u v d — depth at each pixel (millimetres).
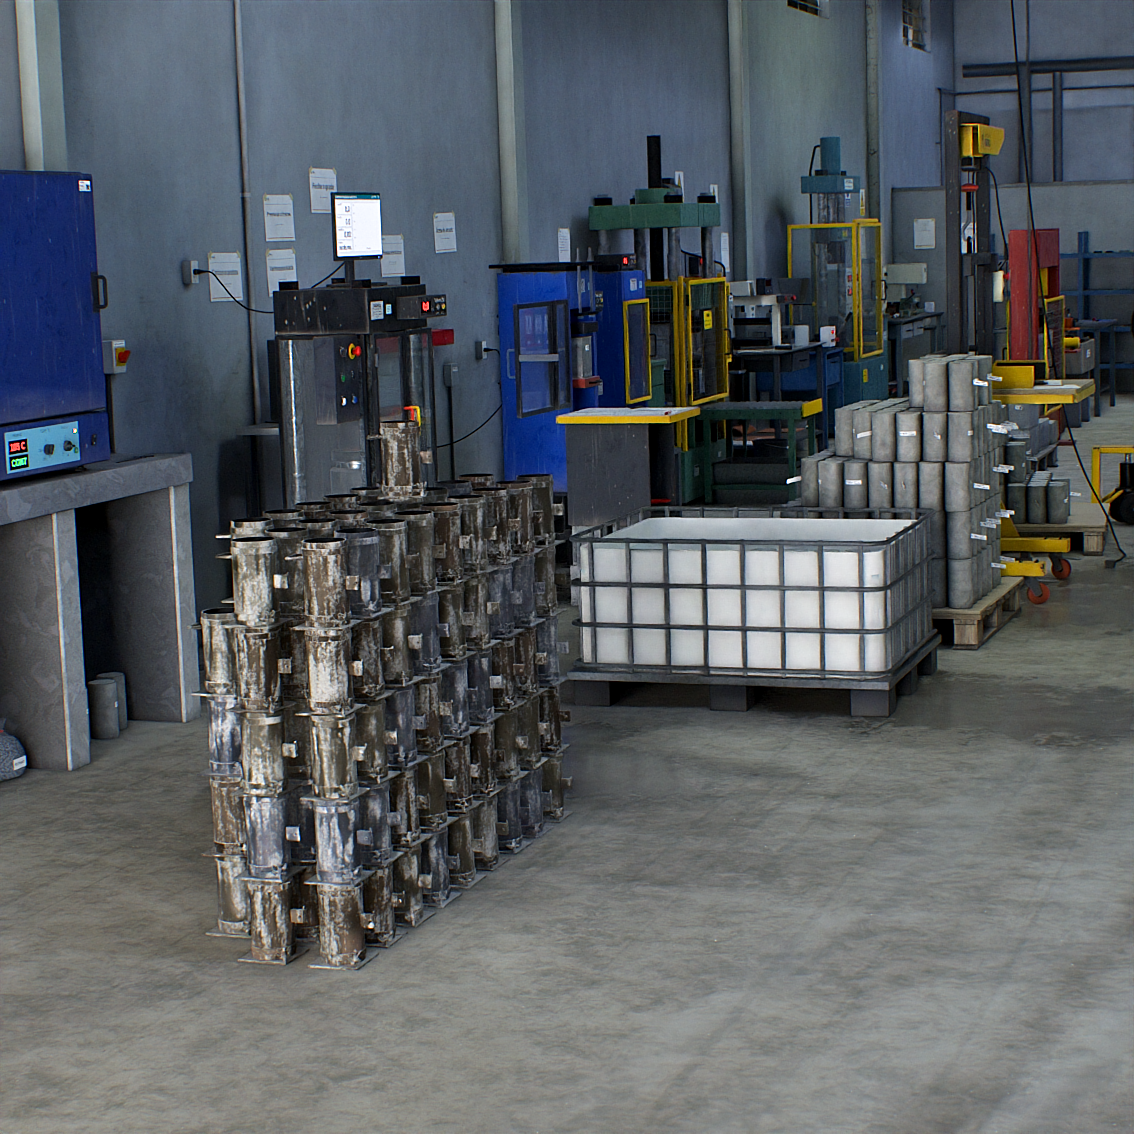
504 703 6556
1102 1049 4905
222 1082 4880
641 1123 4582
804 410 14625
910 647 8762
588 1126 4575
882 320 19942
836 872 6322
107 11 9382
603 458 10867
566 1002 5321
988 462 9966
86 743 7932
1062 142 26814
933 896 6066
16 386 7487
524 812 6647
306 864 5835
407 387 9651
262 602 5577
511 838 6641
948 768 7485
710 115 17586
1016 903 5979
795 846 6601
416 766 5958
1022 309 16905
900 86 24223
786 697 8695
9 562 7816
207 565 10249
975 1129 4495
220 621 5808
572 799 7230
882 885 6182
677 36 16757
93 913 6156
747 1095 4712
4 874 6570
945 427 9586
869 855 6481
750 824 6862
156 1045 5119
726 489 14822
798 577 8322
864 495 9706
